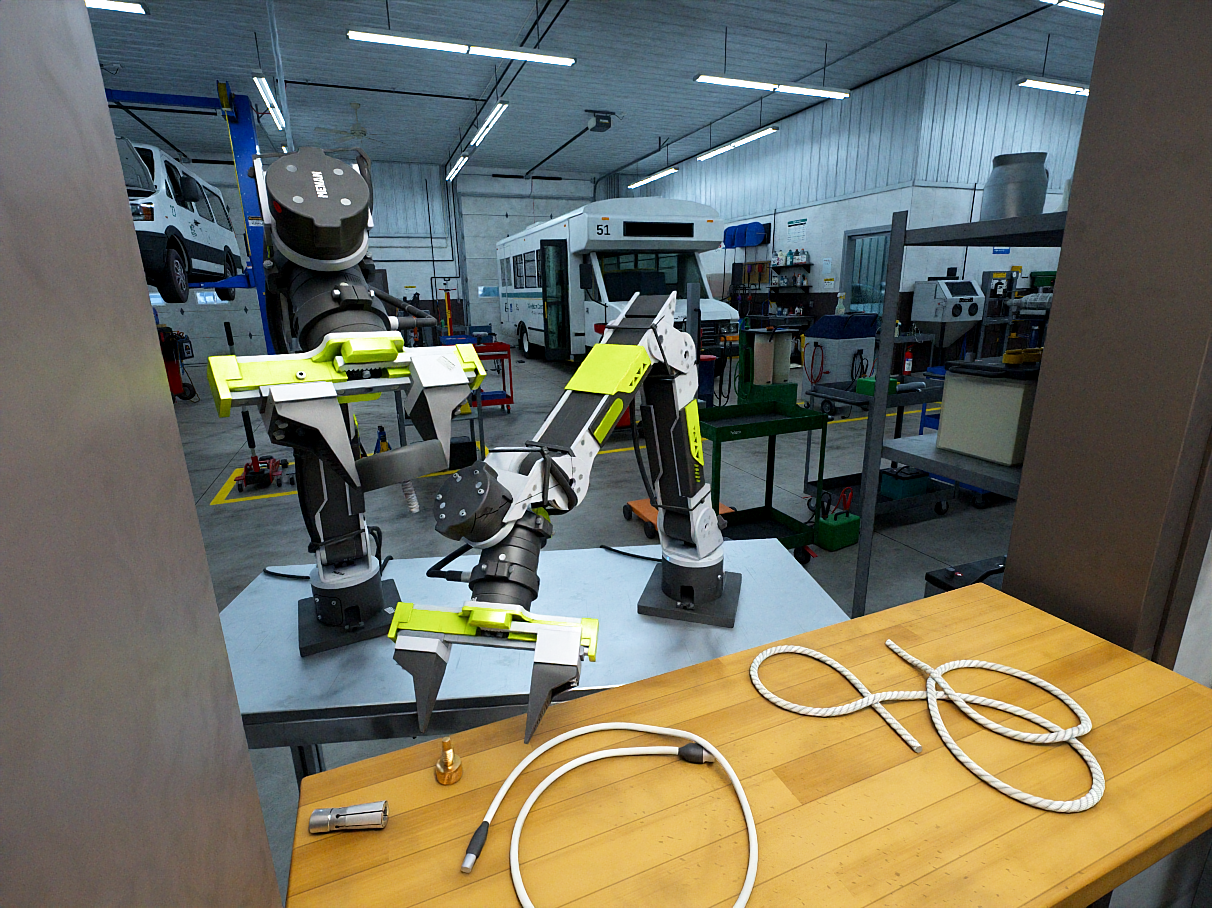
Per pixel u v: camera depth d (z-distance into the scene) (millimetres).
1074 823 447
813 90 7872
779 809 465
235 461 5377
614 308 8631
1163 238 617
